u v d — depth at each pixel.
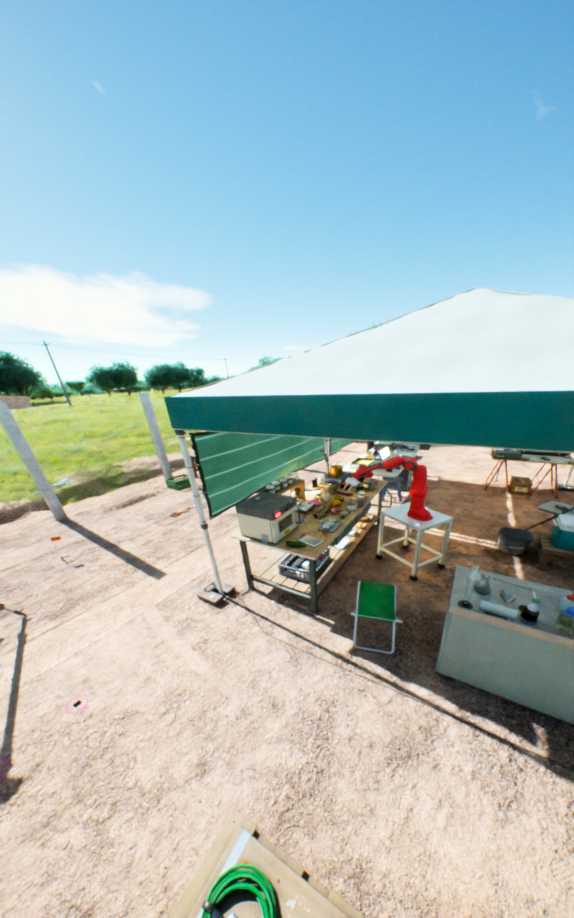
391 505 4.494
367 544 3.486
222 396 1.672
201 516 2.316
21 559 3.497
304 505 2.933
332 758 1.545
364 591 2.218
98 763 1.568
